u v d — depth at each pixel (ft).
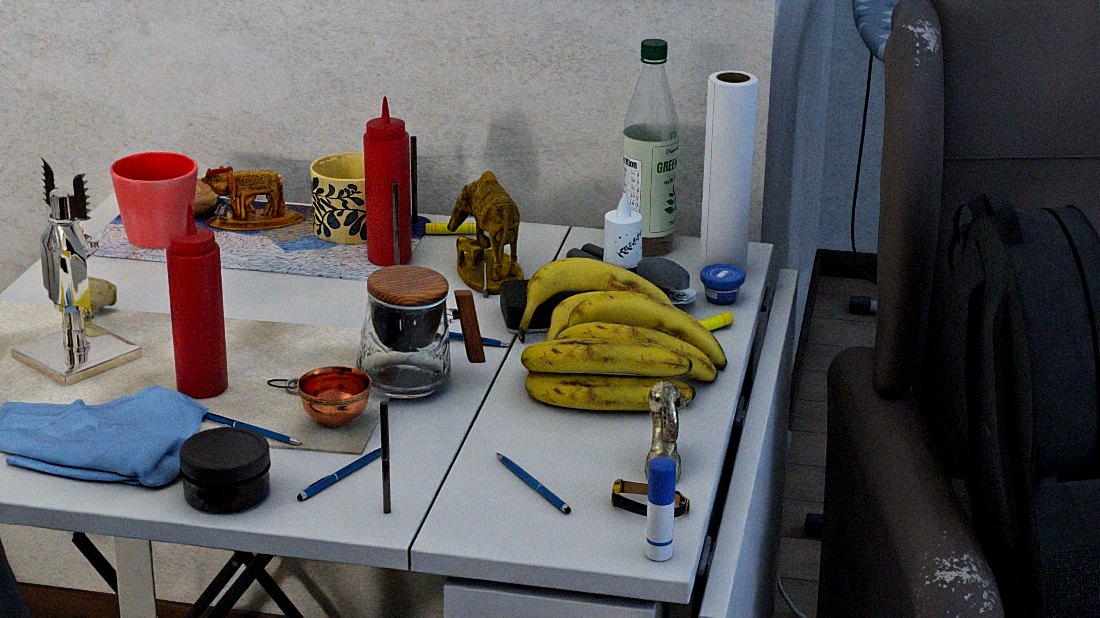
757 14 7.793
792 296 7.850
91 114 8.570
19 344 7.090
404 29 8.116
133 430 6.417
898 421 7.740
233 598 8.166
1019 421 6.939
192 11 8.272
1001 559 7.419
